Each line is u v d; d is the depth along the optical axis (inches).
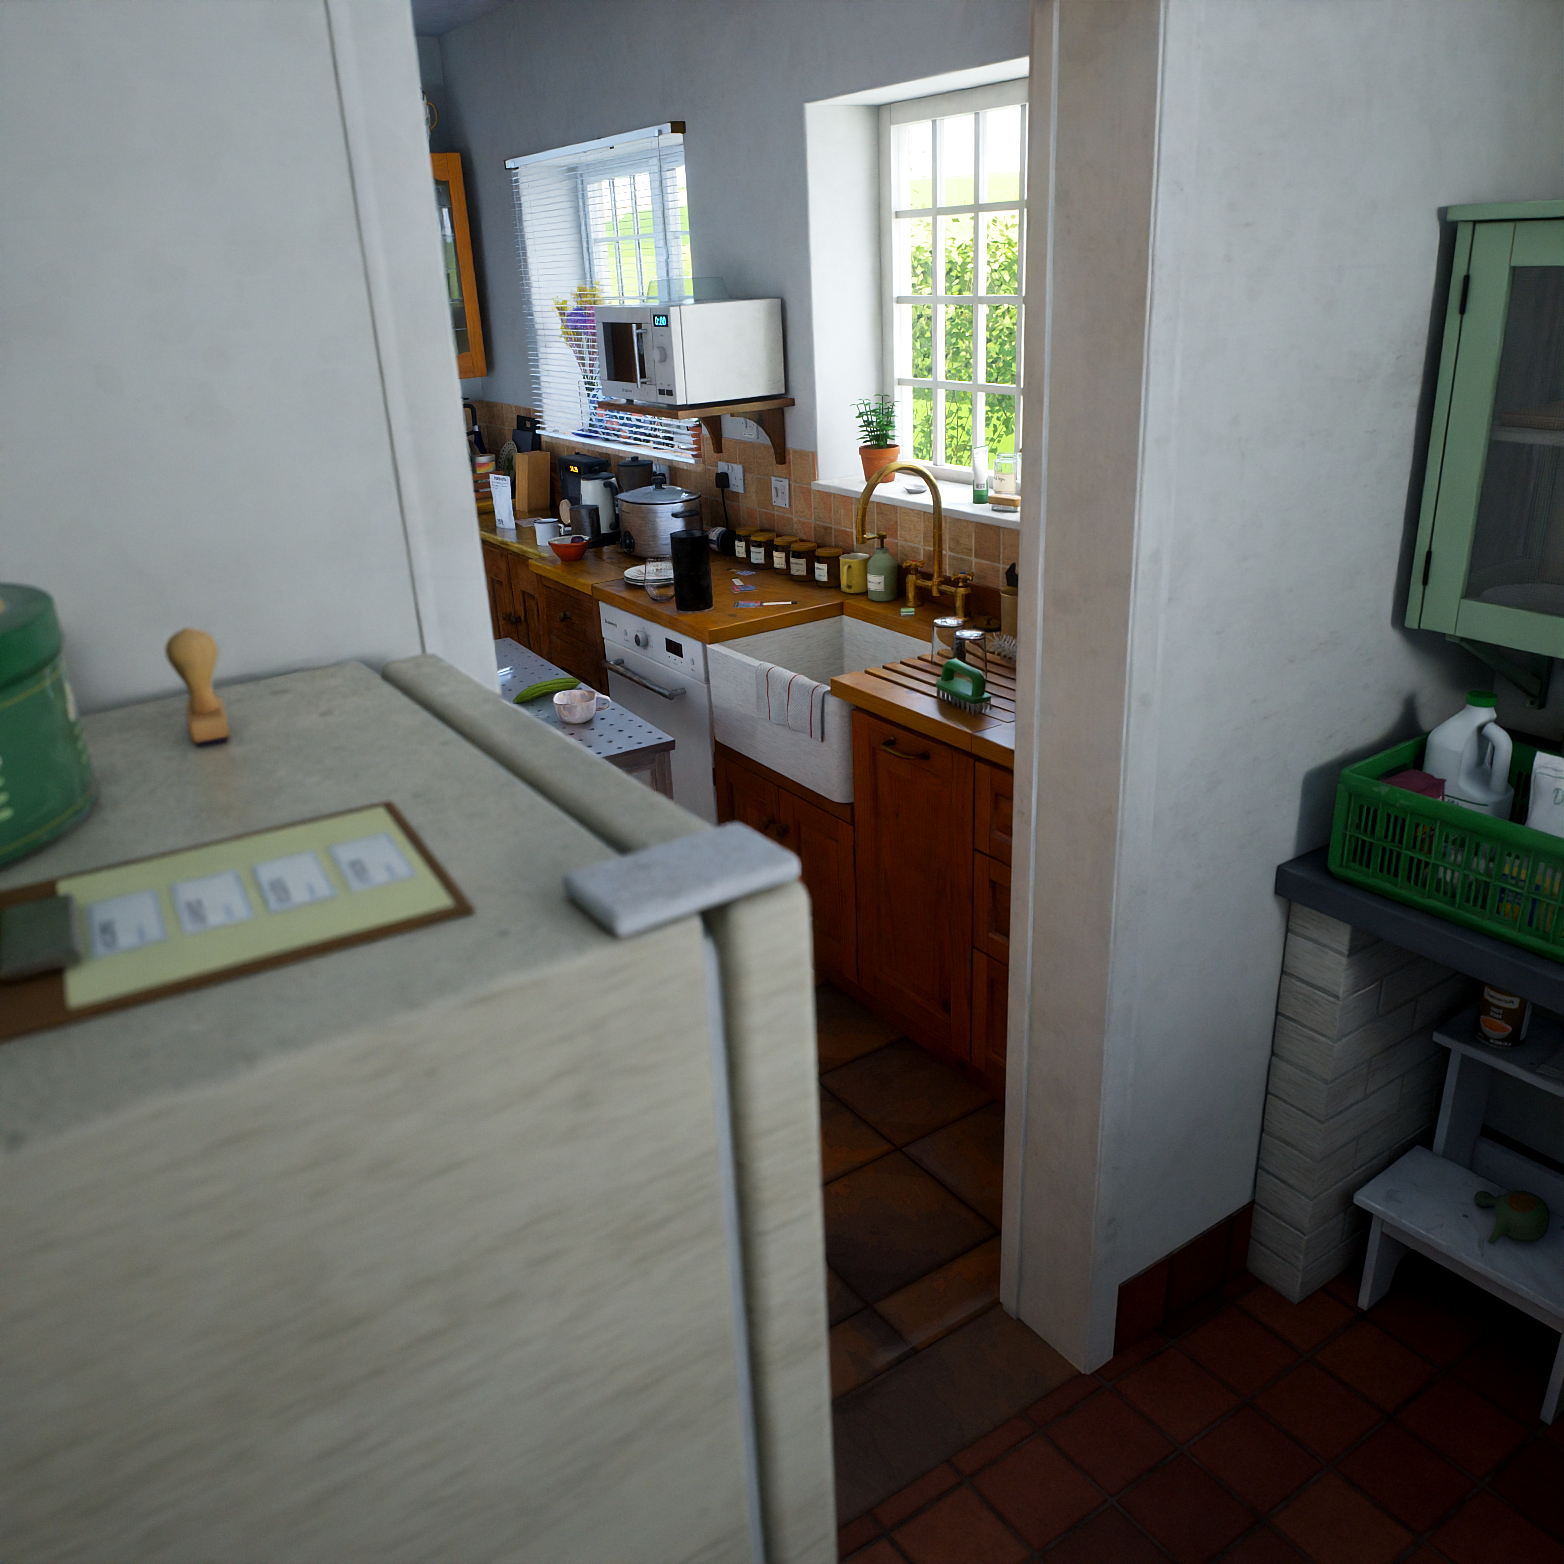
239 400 38.60
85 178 34.77
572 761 31.61
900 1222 96.56
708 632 126.29
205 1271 20.24
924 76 115.56
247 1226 20.41
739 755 128.53
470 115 198.50
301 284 38.56
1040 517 66.37
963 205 129.21
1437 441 70.77
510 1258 23.54
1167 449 61.04
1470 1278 78.91
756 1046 25.36
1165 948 73.48
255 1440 21.67
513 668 138.47
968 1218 96.59
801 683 113.87
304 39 36.65
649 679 141.53
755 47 134.88
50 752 27.90
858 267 139.89
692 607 131.85
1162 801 69.29
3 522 36.16
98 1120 18.66
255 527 39.95
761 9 132.44
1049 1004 76.23
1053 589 67.39
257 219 37.38
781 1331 28.32
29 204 34.26
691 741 136.68
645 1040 23.77
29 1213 18.42
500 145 192.18
